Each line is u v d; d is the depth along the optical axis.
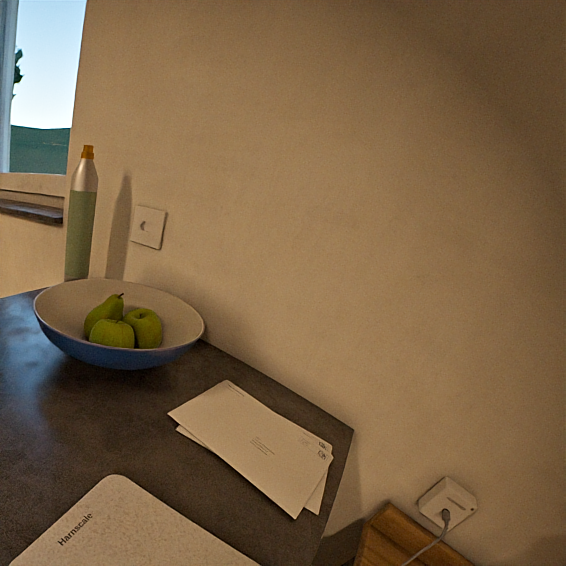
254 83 0.349
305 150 0.363
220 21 0.313
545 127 0.145
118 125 0.548
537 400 0.259
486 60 0.151
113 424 0.425
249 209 0.475
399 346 0.399
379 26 0.200
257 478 0.376
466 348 0.321
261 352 0.588
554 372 0.232
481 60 0.154
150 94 0.466
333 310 0.456
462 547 0.400
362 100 0.270
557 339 0.219
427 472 0.425
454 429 0.370
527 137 0.162
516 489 0.307
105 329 0.460
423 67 0.198
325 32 0.243
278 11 0.259
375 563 0.438
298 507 0.347
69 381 0.483
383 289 0.383
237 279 0.556
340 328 0.460
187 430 0.432
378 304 0.398
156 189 0.575
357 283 0.409
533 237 0.203
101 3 0.396
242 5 0.279
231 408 0.478
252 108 0.376
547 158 0.157
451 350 0.339
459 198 0.250
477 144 0.204
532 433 0.274
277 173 0.411
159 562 0.268
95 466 0.366
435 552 0.414
